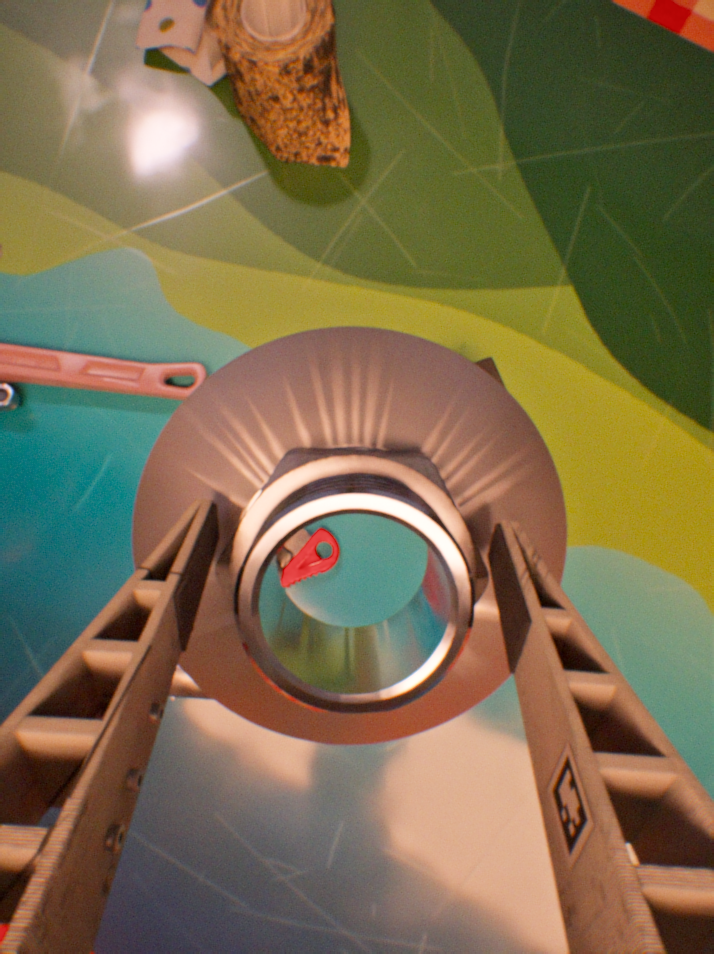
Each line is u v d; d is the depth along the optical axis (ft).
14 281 1.553
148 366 1.468
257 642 0.390
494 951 1.347
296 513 0.375
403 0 1.633
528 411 1.493
